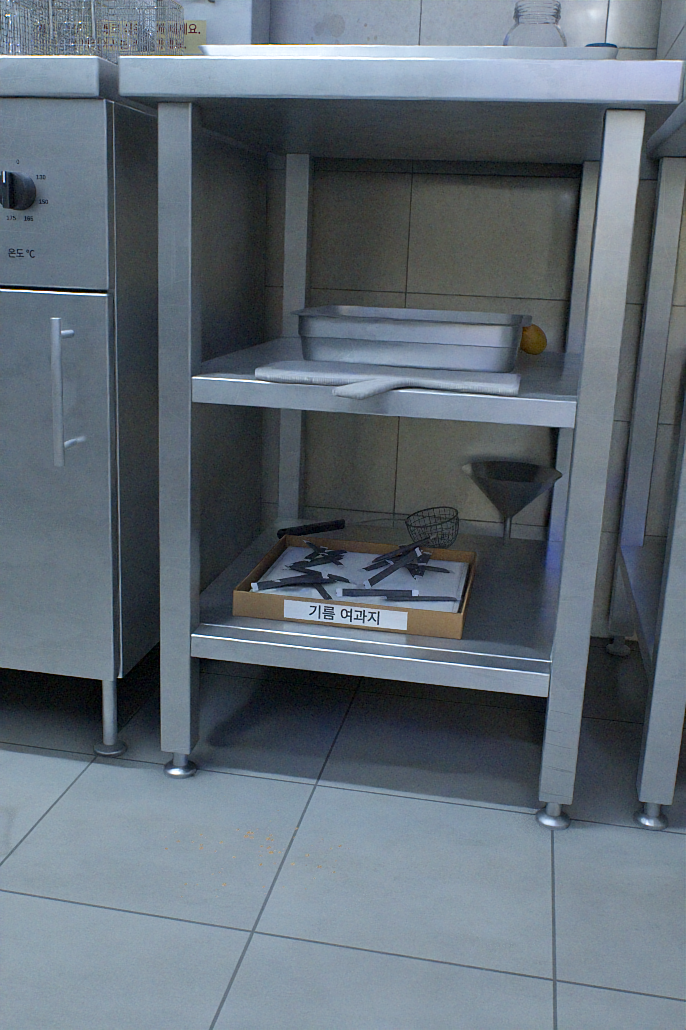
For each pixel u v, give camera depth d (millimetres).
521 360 1513
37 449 1216
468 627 1324
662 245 1608
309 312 1445
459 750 1418
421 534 1750
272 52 1120
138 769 1332
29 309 1175
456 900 1089
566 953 1012
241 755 1380
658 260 1614
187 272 1152
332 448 1873
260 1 1632
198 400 1188
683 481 1132
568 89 995
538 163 1688
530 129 1230
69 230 1143
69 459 1211
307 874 1124
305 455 1886
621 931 1048
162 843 1171
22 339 1186
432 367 1346
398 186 1740
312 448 1880
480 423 1810
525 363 1473
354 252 1780
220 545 1673
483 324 1301
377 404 1149
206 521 1587
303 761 1371
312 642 1253
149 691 1564
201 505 1555
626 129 1030
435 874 1133
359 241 1774
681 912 1082
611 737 1474
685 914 1079
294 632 1283
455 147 1478
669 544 1165
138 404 1270
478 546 1692
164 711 1294
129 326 1220
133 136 1183
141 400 1278
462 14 1656
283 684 1609
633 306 1714
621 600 1757
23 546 1251
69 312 1167
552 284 1730
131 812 1231
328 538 1703
